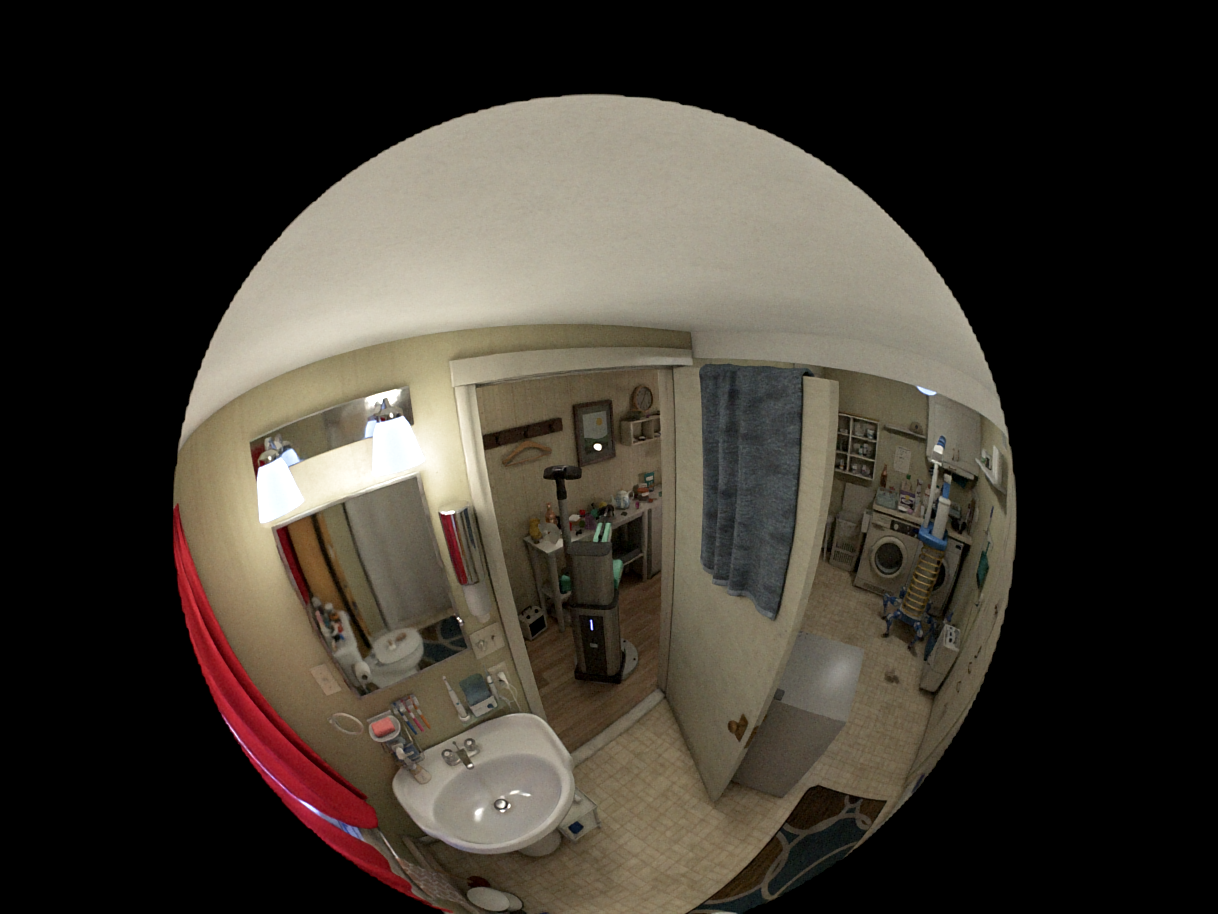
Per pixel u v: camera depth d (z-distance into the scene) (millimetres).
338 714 744
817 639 1412
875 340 758
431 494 890
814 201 126
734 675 1201
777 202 156
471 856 1076
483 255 304
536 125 76
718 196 174
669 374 1467
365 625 802
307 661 696
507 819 914
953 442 1821
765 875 746
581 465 3026
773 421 803
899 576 2482
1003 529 771
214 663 294
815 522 723
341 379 640
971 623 1146
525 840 734
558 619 2900
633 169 144
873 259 187
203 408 253
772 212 180
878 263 190
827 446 645
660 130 84
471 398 881
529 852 1131
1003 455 733
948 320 198
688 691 1742
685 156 116
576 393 2823
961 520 2002
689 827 1266
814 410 660
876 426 2770
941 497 1654
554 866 1079
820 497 694
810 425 686
